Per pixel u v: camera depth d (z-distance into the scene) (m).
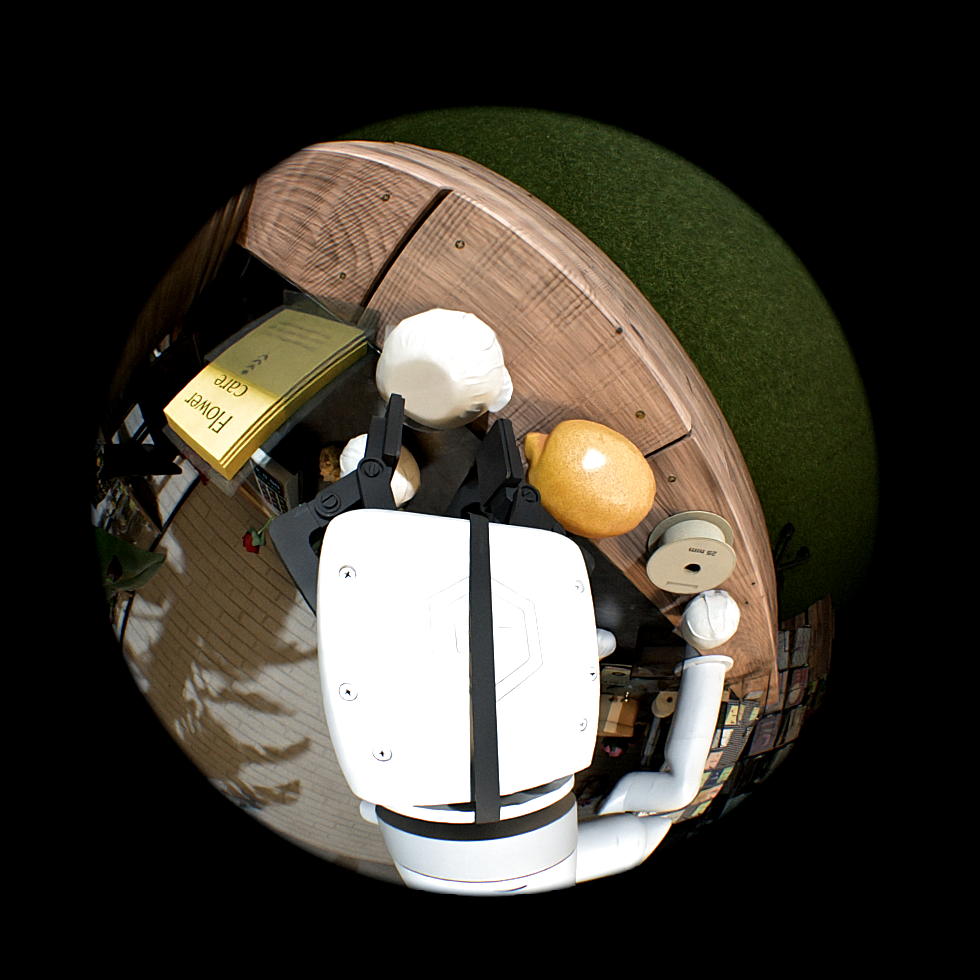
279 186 0.111
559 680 0.098
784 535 1.160
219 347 0.289
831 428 0.683
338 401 0.297
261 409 0.161
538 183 0.617
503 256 0.159
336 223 0.155
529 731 0.083
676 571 0.262
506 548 0.116
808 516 1.007
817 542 1.063
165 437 0.273
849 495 0.759
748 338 0.717
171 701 0.563
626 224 0.639
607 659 0.542
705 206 0.427
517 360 0.212
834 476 0.791
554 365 0.205
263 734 0.859
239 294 0.219
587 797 1.685
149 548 0.793
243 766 0.670
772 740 0.486
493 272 0.169
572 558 0.128
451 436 0.283
